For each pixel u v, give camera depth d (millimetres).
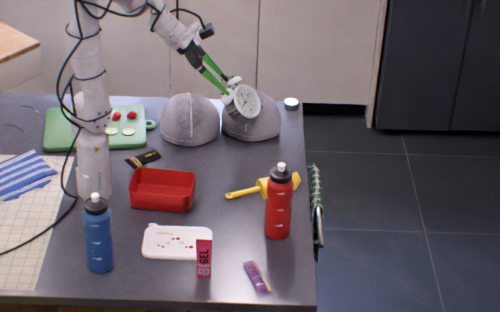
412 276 3758
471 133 4684
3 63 3599
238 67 4575
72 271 2366
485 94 4487
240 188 2689
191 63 2563
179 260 2415
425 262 3834
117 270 2375
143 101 3084
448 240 3959
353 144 4565
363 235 3970
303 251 2460
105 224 2276
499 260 3859
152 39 4492
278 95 4665
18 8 4407
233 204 2624
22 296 2286
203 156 2822
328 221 4044
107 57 4553
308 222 2565
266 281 2357
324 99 4674
